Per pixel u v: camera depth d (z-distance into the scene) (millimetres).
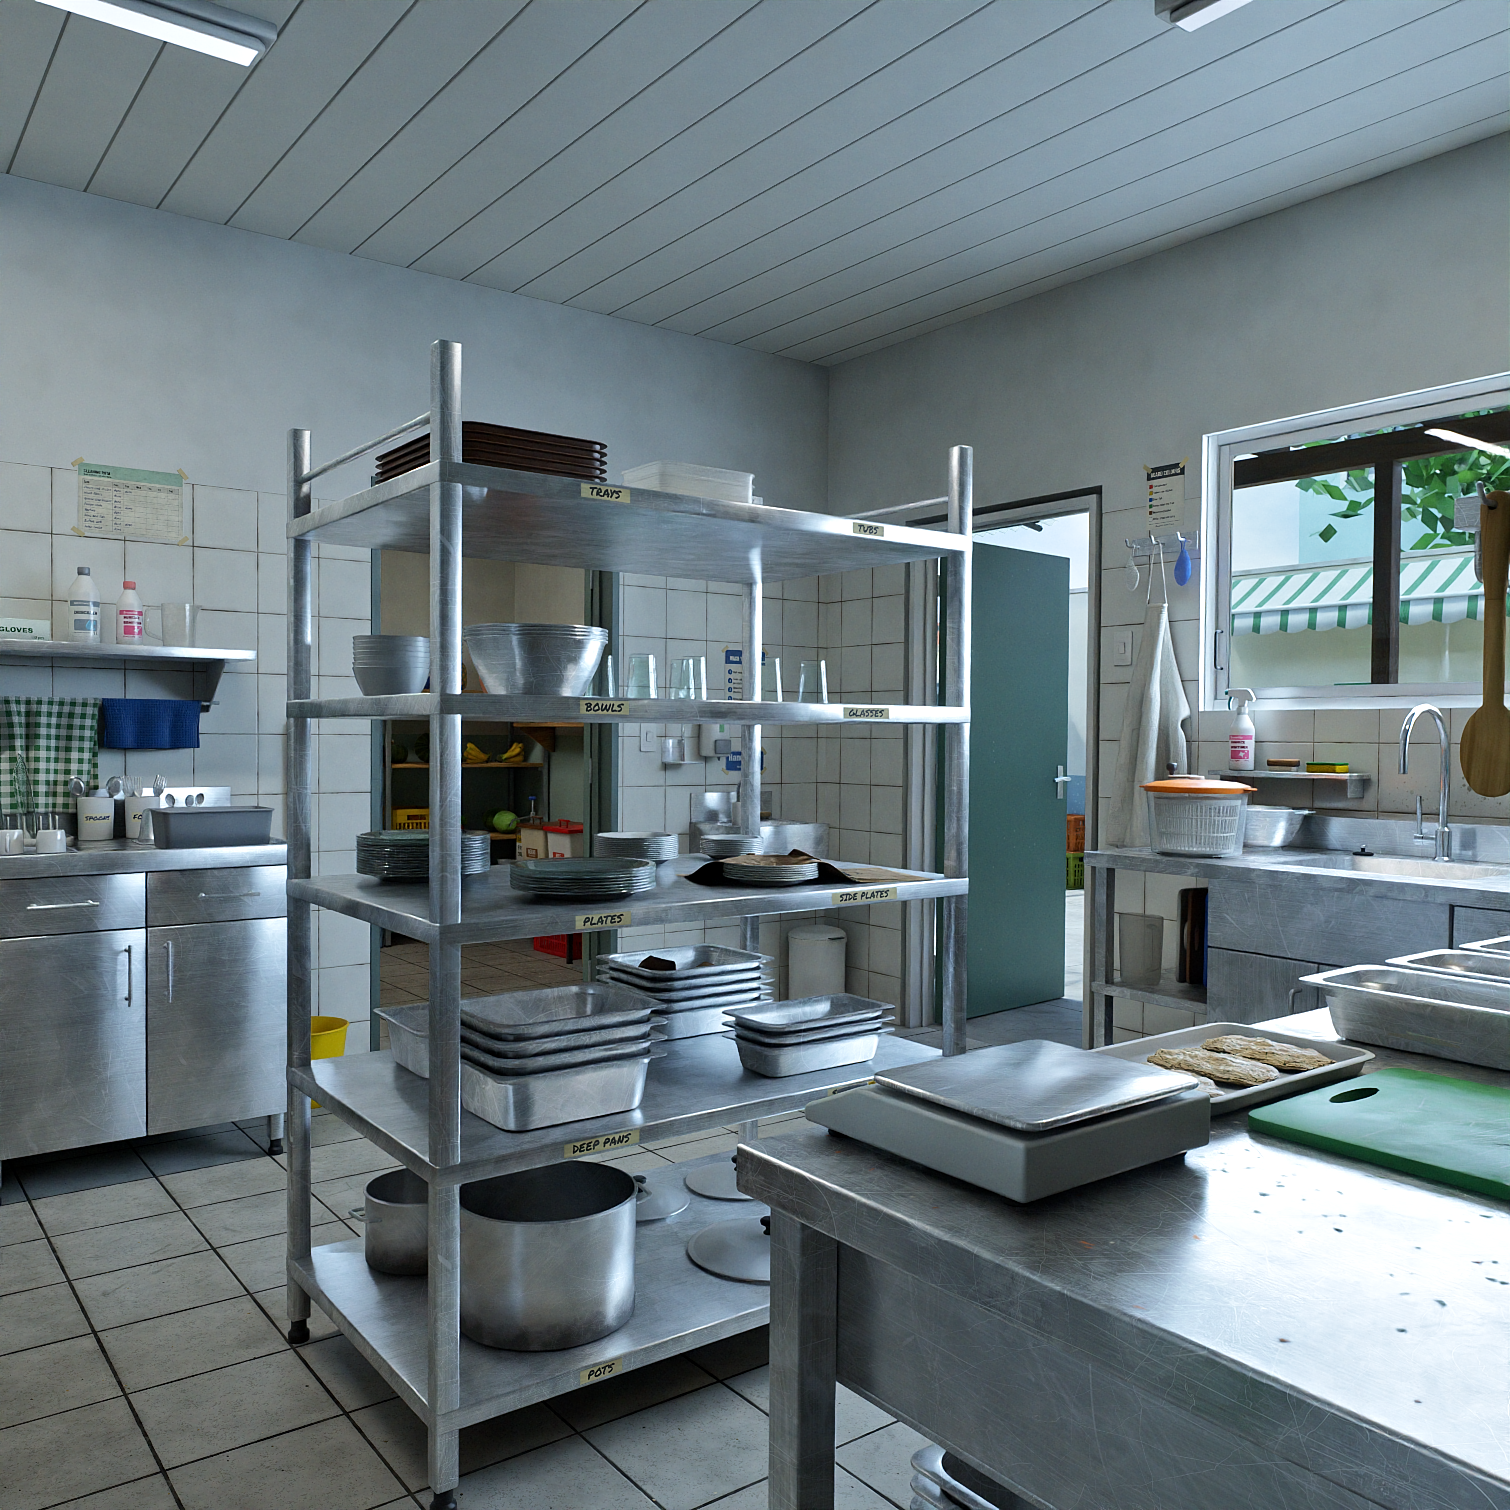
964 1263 829
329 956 4386
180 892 3460
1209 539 4189
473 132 3478
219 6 2878
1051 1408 849
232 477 4162
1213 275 4137
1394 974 1466
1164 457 4289
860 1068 2532
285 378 4257
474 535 2433
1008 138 3490
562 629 2100
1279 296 3954
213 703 4092
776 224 4090
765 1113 2316
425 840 2619
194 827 3511
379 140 3531
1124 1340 729
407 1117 2187
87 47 3062
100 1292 2747
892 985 5370
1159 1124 964
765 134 3478
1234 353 4079
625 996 2340
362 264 4404
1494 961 1561
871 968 5474
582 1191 2449
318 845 4355
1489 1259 810
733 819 5173
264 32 2939
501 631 2089
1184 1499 767
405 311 4500
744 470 5405
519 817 8124
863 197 3880
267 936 3601
